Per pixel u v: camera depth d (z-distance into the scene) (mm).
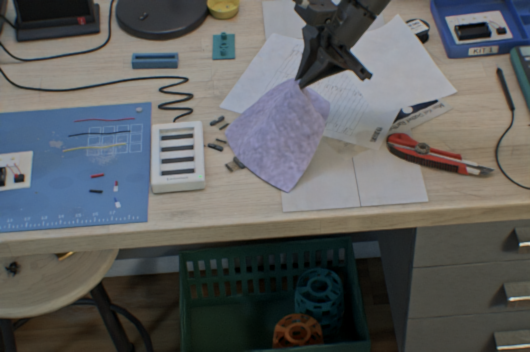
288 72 1667
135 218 1447
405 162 1506
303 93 1472
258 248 2258
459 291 1634
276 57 1700
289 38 1739
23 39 1762
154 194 1483
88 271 1696
